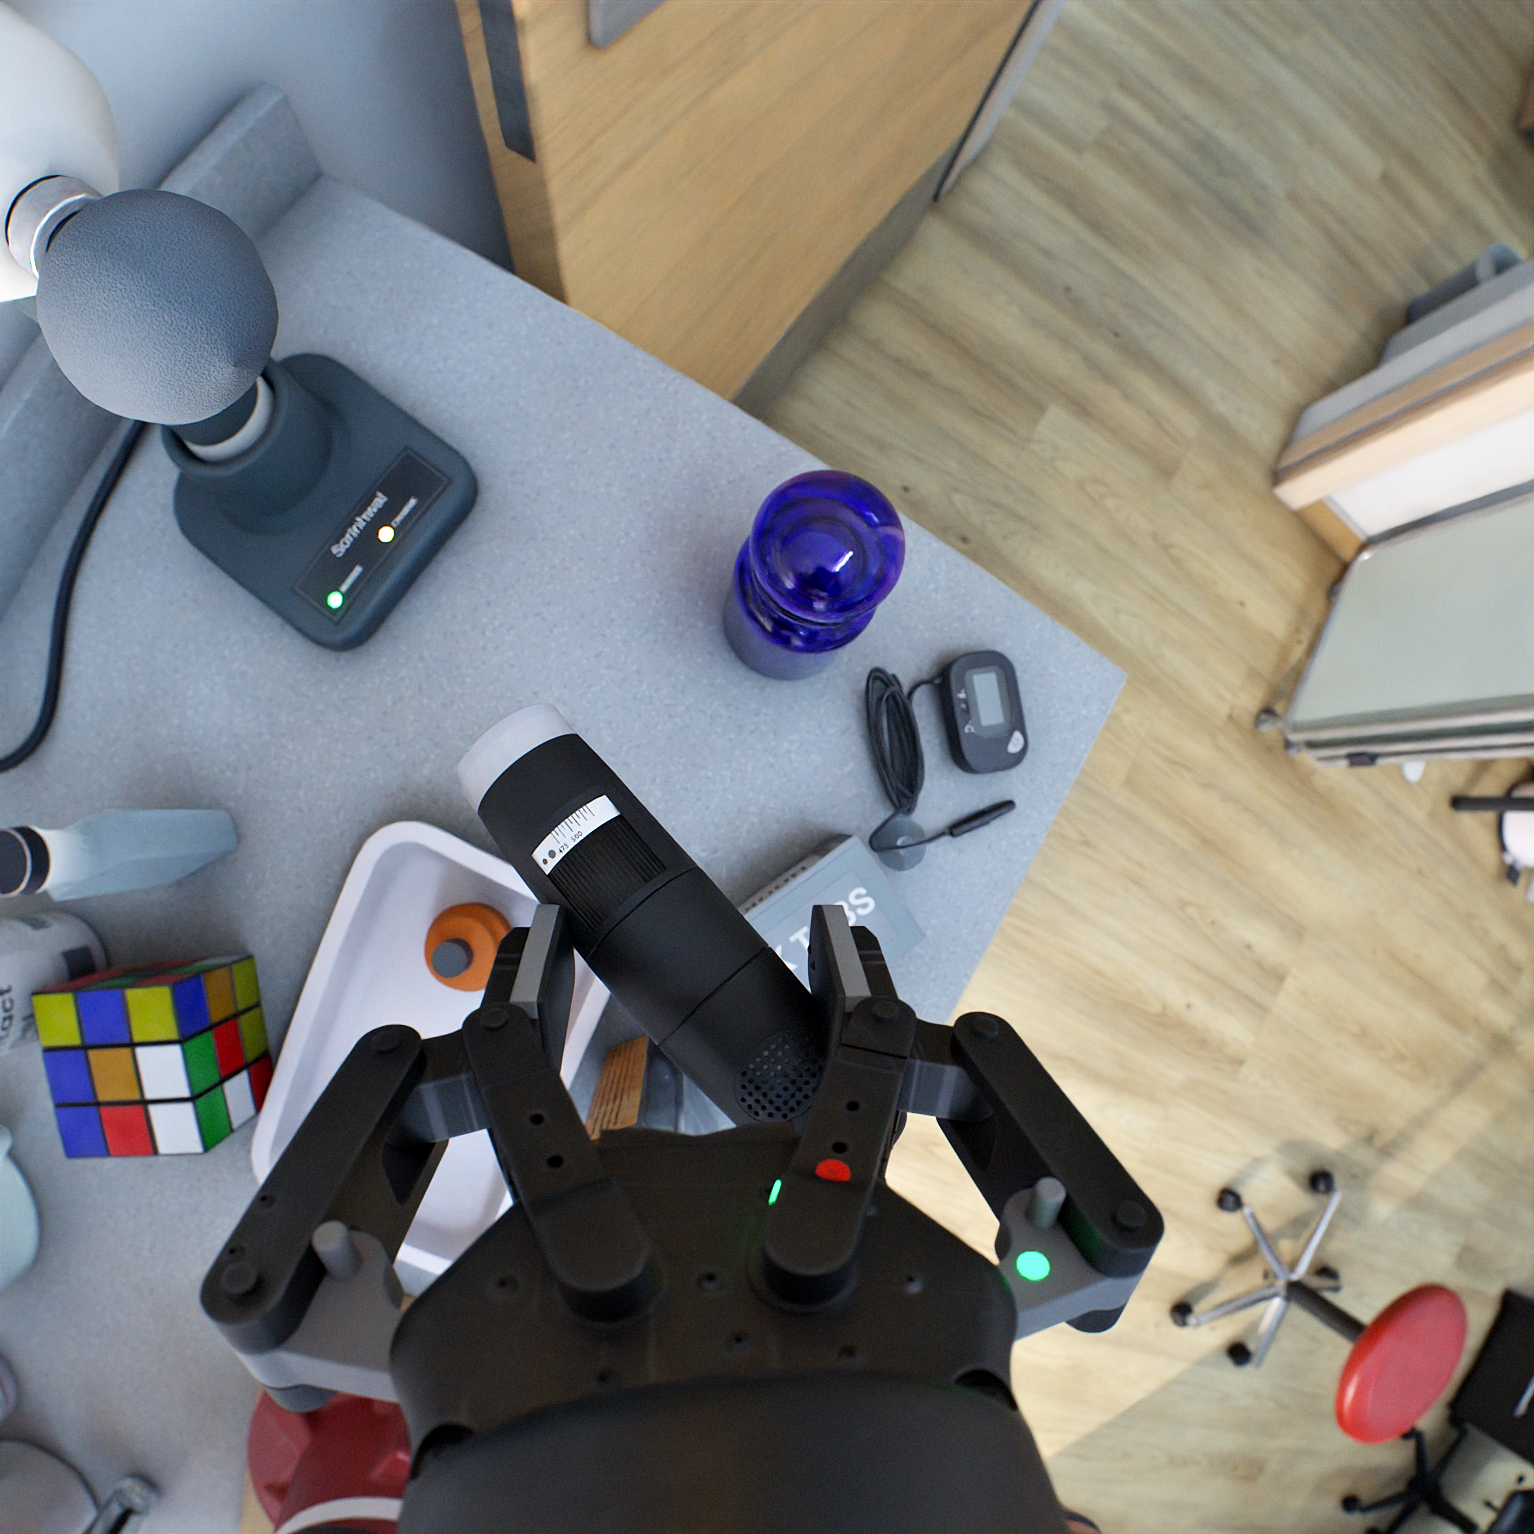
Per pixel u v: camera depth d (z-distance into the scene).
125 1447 0.260
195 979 0.249
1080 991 1.471
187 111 0.203
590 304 0.441
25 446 0.210
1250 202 1.569
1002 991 1.416
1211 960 1.575
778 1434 0.057
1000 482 1.375
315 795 0.308
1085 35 1.401
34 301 0.118
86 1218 0.262
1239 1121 1.625
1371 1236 1.814
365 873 0.299
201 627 0.283
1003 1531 0.058
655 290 0.517
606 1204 0.092
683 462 0.362
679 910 0.165
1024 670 0.430
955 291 1.327
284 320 0.283
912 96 0.701
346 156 0.309
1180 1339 1.610
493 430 0.328
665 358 0.637
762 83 0.417
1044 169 1.379
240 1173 0.295
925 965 0.417
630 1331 0.085
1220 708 1.558
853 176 0.743
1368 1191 1.795
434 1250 0.314
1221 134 1.538
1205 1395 1.651
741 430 0.371
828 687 0.393
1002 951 1.413
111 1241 0.267
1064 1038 1.464
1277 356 1.597
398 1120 0.115
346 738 0.313
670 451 0.359
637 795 0.363
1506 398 1.059
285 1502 0.238
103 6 0.138
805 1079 0.165
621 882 0.163
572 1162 0.099
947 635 0.414
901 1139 1.361
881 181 0.854
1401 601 1.356
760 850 0.385
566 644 0.348
